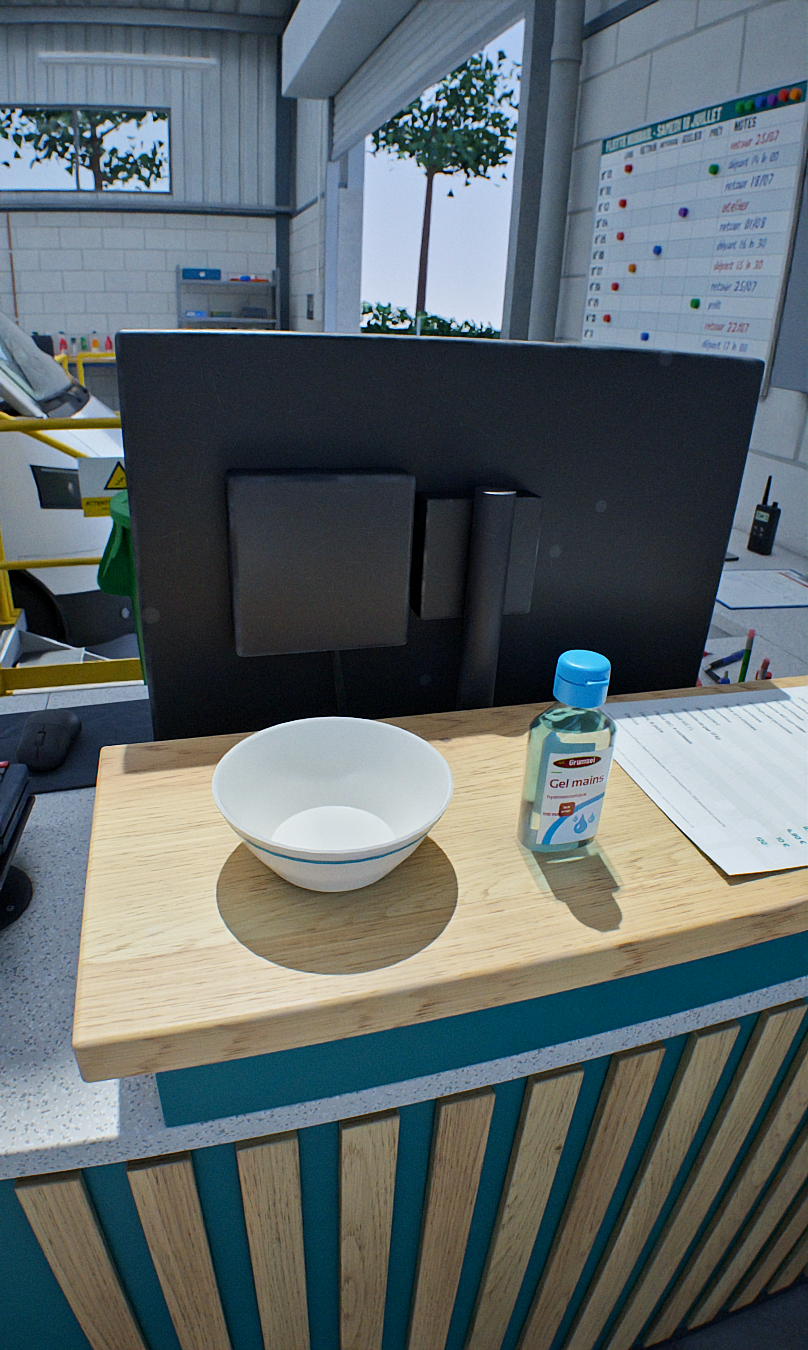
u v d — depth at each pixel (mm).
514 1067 542
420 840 383
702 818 469
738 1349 1040
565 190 2588
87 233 7718
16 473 3647
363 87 4898
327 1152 547
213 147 7730
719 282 1968
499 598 598
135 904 382
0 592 3466
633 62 2199
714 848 439
